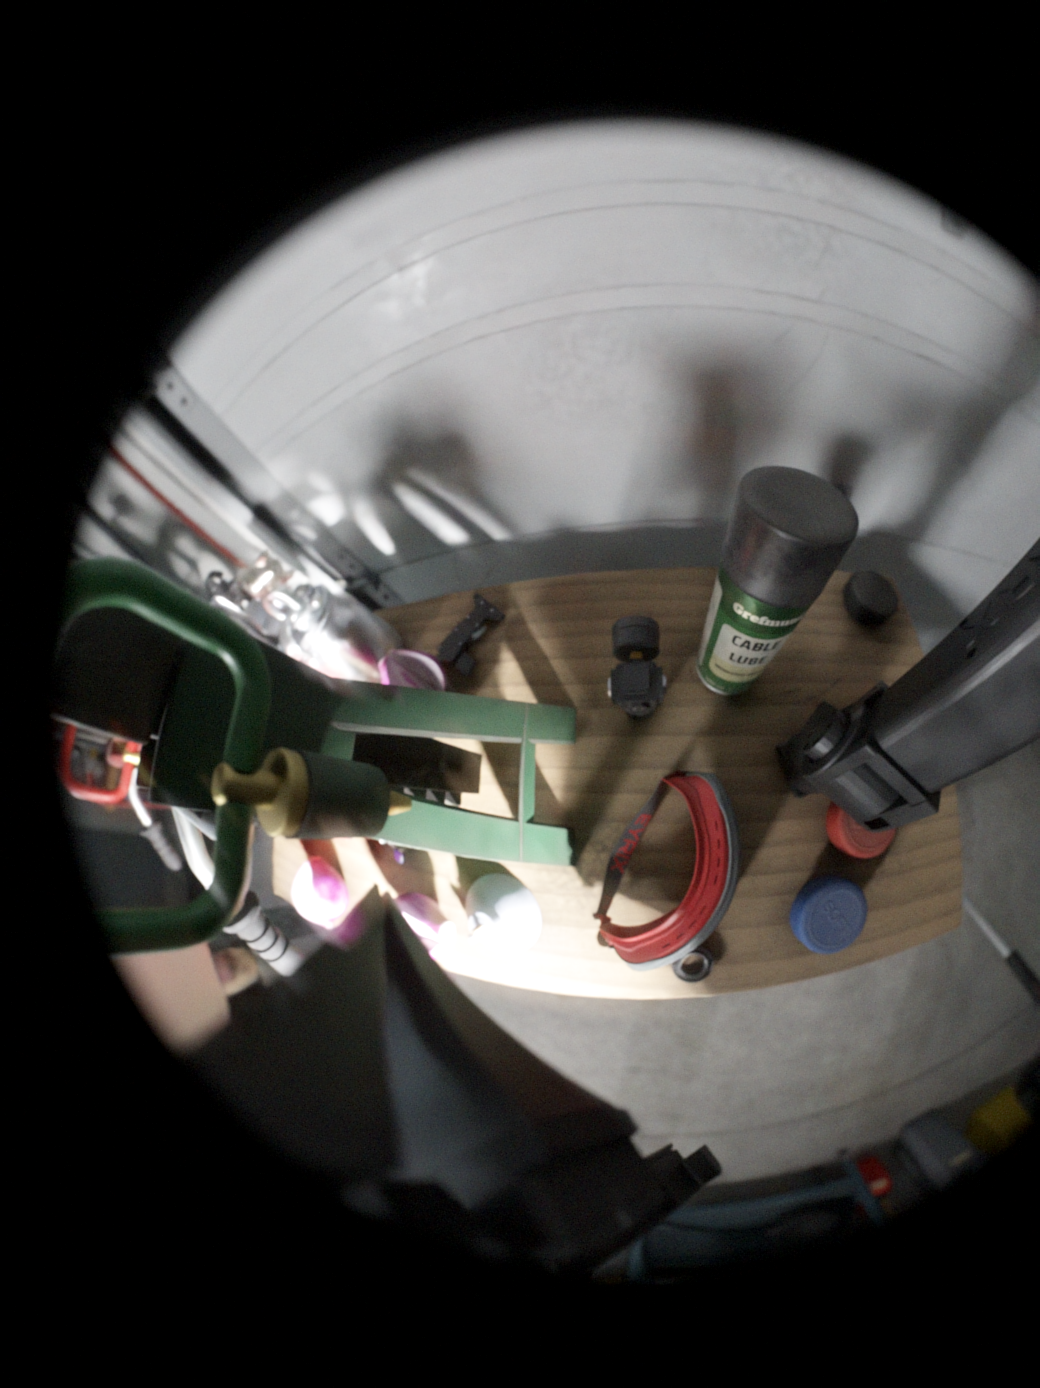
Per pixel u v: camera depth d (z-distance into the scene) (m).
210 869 0.055
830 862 0.238
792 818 0.255
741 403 0.258
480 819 0.171
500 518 0.418
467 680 0.325
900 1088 0.414
